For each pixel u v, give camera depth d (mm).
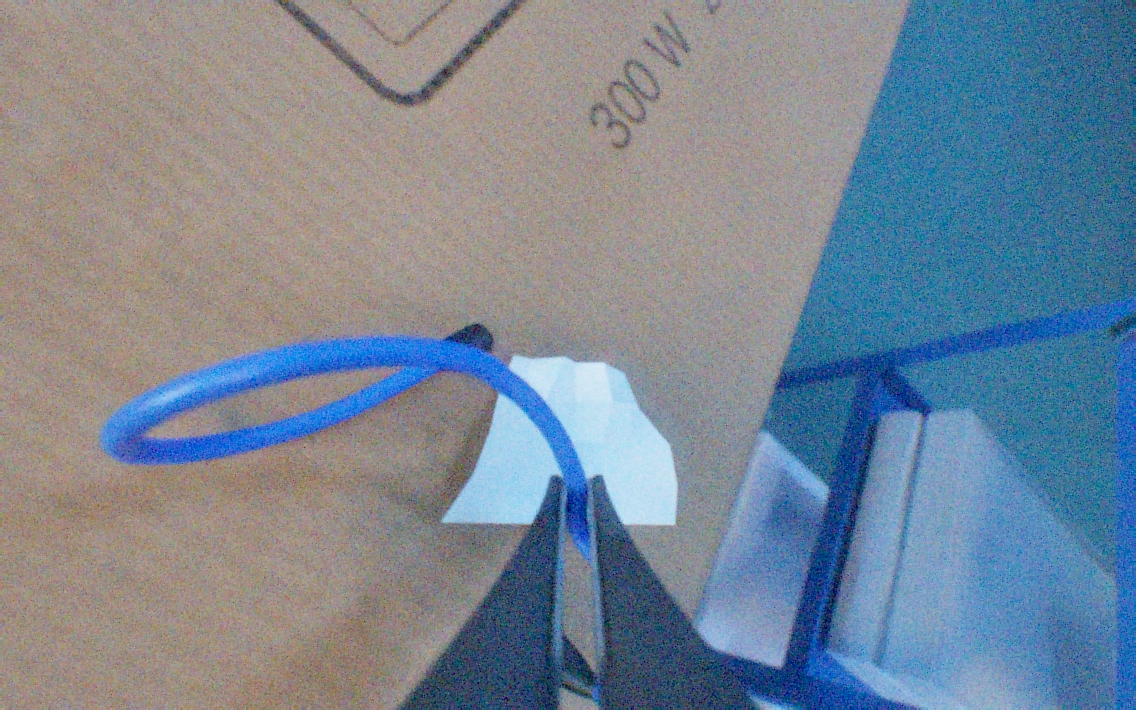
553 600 120
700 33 327
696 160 303
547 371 223
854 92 407
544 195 247
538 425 162
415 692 94
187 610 157
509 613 112
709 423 270
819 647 747
